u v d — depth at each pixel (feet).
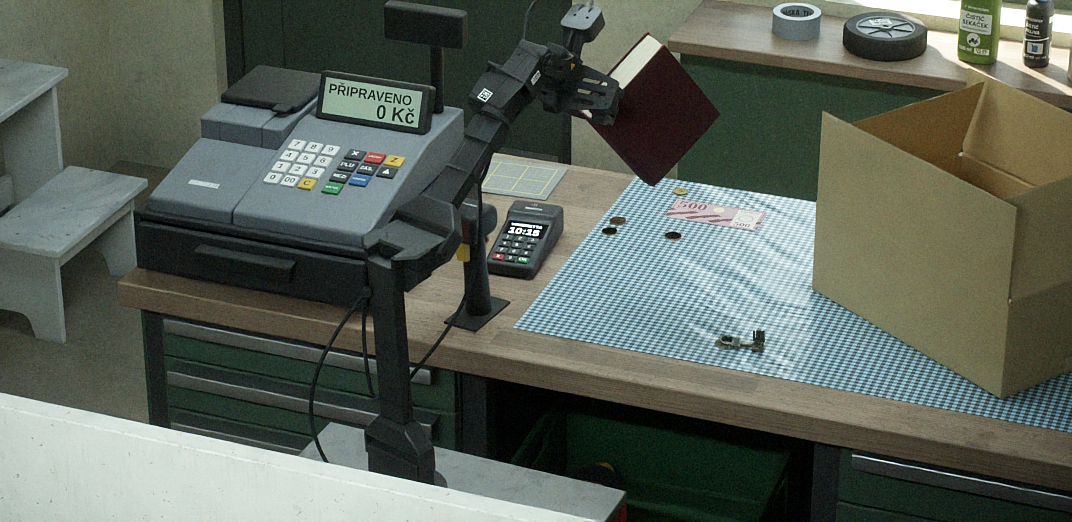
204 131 12.607
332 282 11.838
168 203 12.143
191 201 12.108
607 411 12.877
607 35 18.522
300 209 11.972
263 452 5.450
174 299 12.150
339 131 12.473
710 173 17.738
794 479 12.556
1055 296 11.090
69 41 19.684
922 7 17.598
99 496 5.633
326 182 12.131
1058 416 10.977
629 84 11.012
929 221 11.240
